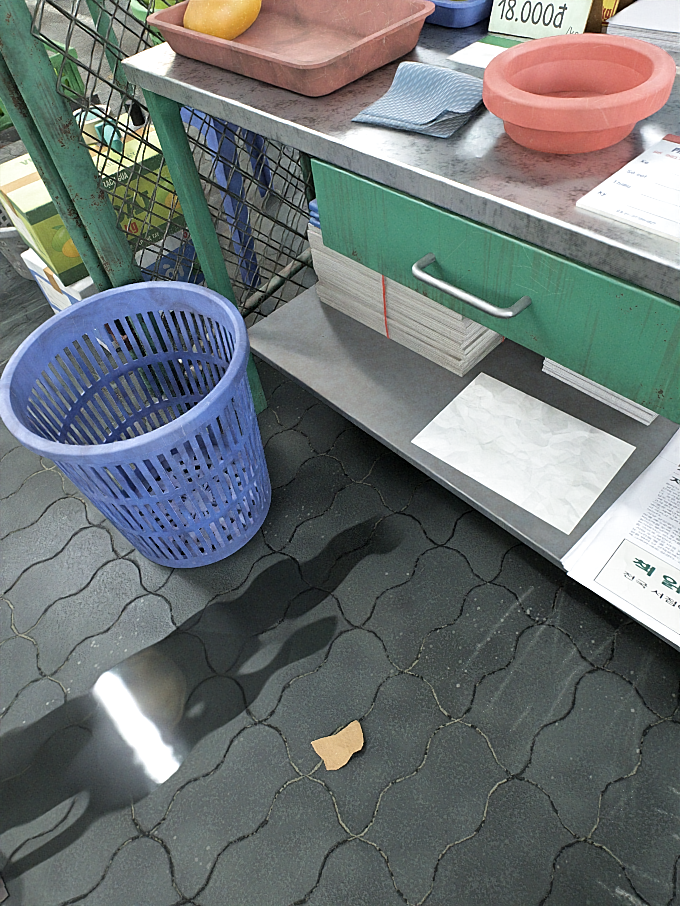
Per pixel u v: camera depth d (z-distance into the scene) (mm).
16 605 1191
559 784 899
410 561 1153
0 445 1472
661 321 496
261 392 1405
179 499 999
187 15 841
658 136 576
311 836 893
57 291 1610
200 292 1056
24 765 1002
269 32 874
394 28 709
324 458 1333
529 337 616
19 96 936
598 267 507
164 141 955
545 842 857
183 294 1080
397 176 613
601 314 535
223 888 866
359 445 1344
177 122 940
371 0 799
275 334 1270
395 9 779
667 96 545
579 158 567
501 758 929
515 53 604
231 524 1133
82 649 1118
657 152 551
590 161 562
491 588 1101
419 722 974
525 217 530
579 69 625
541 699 975
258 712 1012
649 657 996
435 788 914
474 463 1006
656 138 574
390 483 1271
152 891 874
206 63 834
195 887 871
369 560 1165
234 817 920
